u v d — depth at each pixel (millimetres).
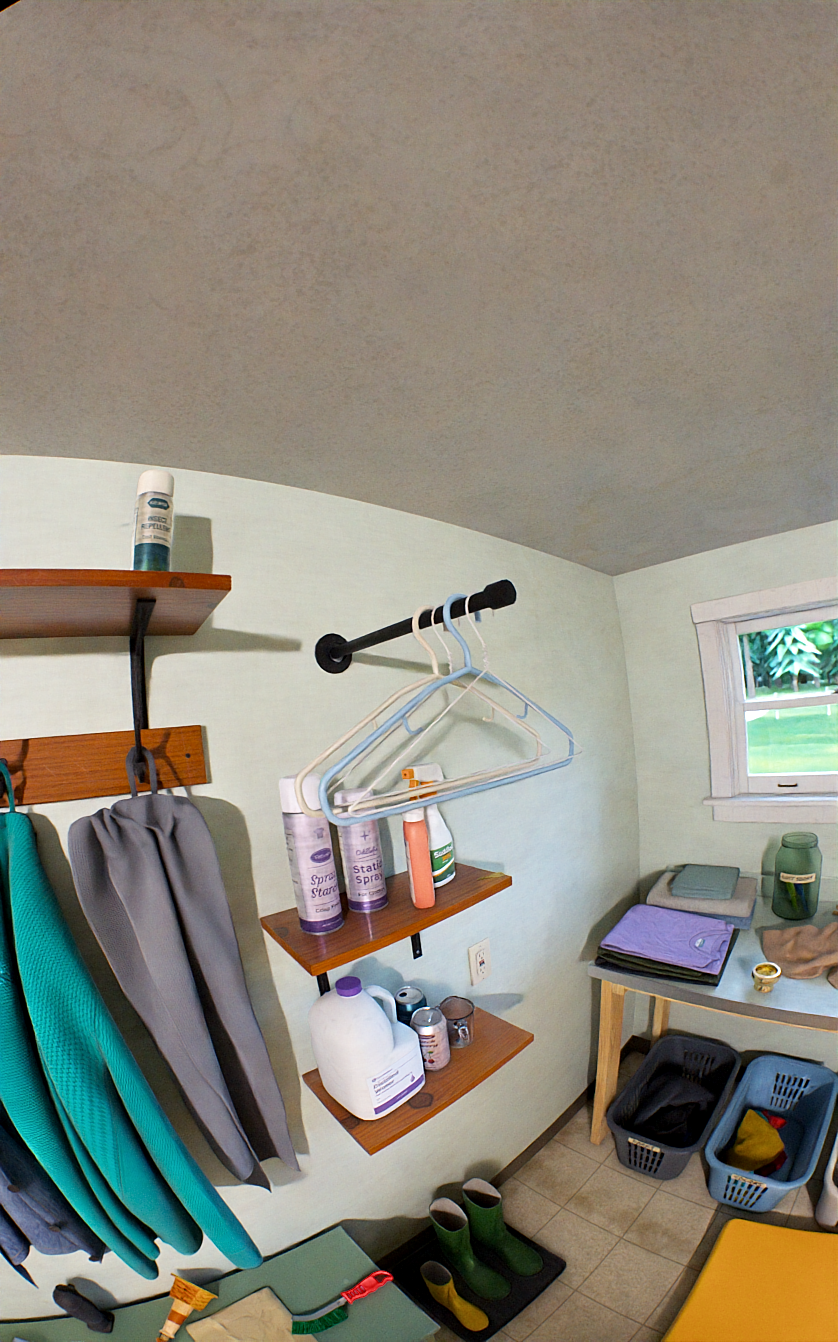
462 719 984
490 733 1040
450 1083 603
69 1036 324
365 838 661
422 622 578
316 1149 609
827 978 674
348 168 195
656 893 1233
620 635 1568
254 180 189
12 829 394
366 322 392
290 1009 648
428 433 640
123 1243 214
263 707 694
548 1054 1112
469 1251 599
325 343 416
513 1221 766
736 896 1072
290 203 221
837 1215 336
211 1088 429
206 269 272
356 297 352
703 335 391
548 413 597
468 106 140
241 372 436
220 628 656
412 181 215
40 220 141
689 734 1397
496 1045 696
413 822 670
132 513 565
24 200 114
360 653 827
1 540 430
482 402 567
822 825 1036
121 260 225
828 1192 391
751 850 1219
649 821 1521
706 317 359
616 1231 647
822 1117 653
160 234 214
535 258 307
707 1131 786
